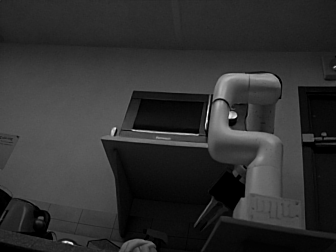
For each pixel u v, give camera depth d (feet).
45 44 8.521
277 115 6.364
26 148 6.291
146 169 4.908
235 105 5.099
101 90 7.258
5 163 6.054
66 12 7.922
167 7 7.451
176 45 7.916
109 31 8.004
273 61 7.397
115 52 8.090
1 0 8.050
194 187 4.977
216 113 3.244
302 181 5.329
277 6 7.051
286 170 5.515
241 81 3.538
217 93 3.444
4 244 3.338
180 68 7.527
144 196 5.313
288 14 7.103
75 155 6.118
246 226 2.185
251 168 2.836
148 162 4.811
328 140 5.755
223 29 7.518
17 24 8.343
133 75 7.500
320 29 7.164
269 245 2.278
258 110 3.770
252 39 7.537
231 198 3.821
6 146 6.340
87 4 7.722
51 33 8.309
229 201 3.822
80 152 6.160
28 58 8.192
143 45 8.057
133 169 4.959
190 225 4.979
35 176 5.831
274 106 3.807
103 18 7.846
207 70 7.406
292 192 5.212
